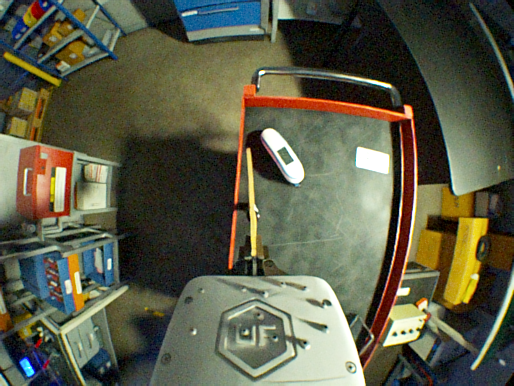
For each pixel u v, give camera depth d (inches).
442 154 13.85
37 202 26.70
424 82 12.89
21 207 27.06
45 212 28.74
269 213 13.98
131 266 53.97
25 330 21.27
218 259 47.69
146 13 47.92
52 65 63.61
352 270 12.40
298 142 13.52
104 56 53.99
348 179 12.64
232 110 47.20
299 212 13.48
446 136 12.23
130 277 51.81
